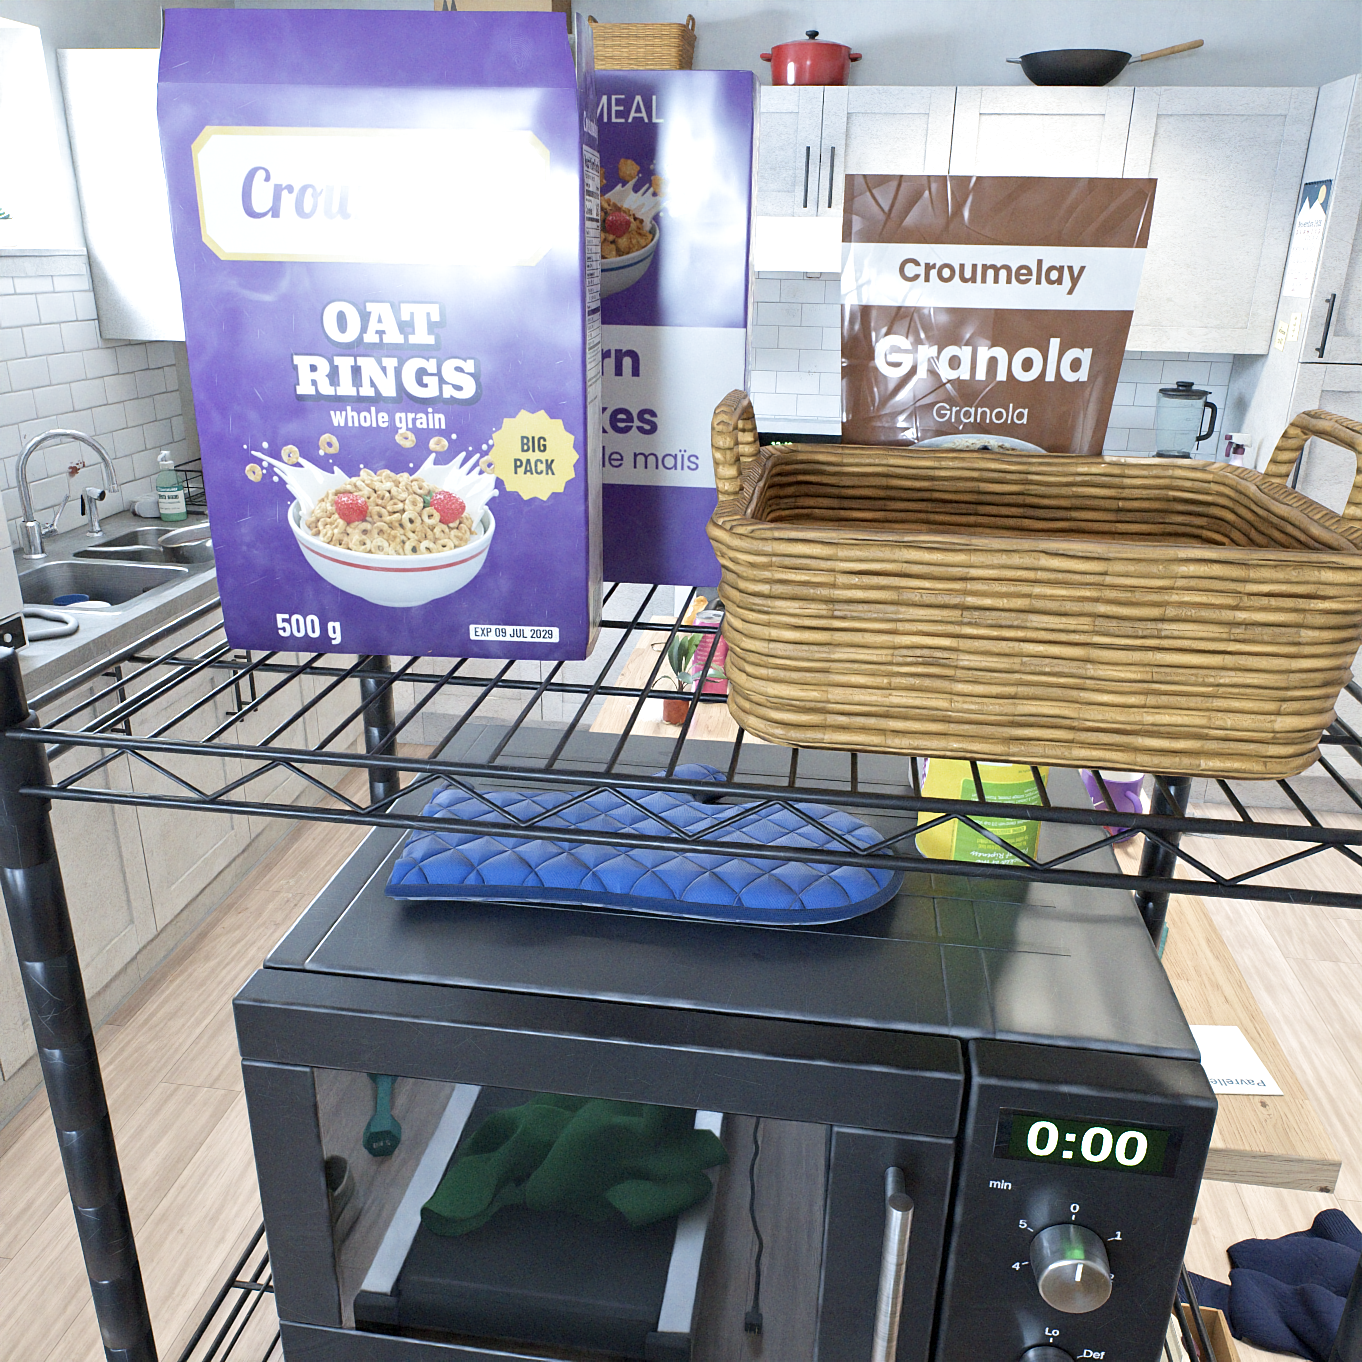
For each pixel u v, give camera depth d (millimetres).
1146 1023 571
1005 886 692
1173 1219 547
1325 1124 2372
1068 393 658
